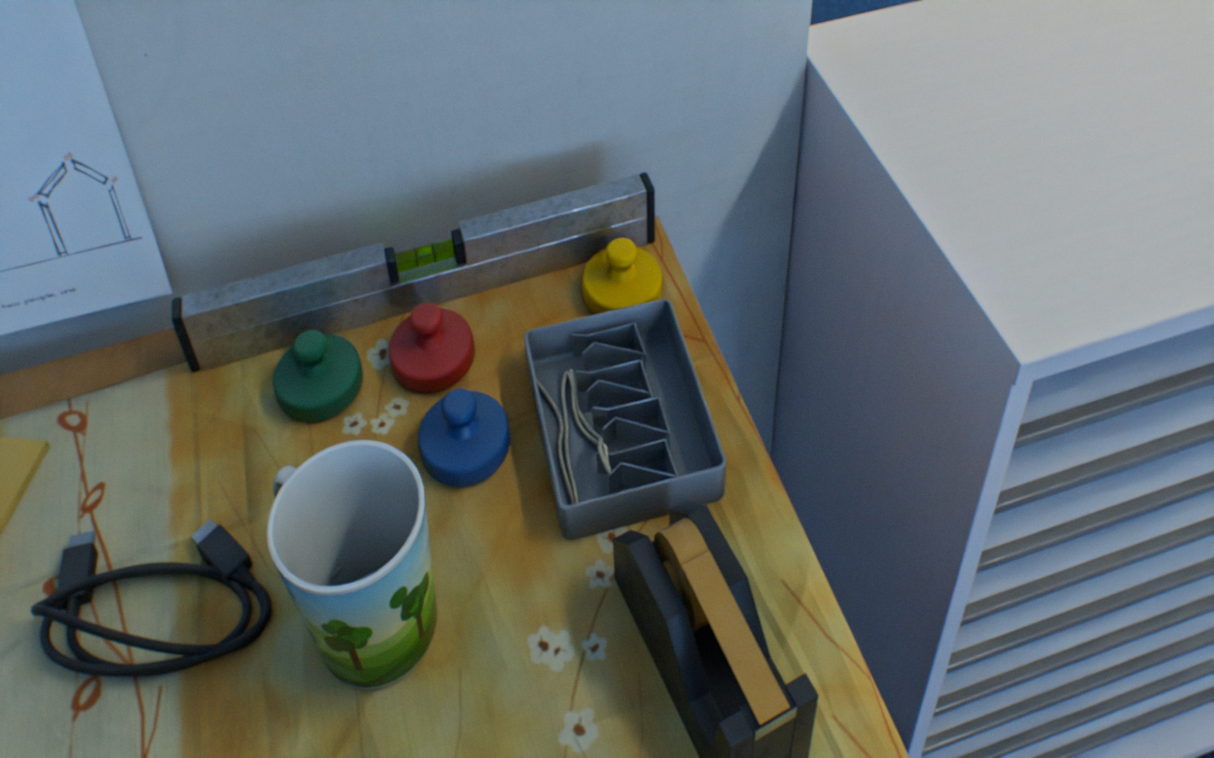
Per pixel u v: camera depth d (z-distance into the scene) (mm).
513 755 589
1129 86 881
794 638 628
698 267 1028
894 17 967
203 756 596
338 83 794
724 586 569
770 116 950
